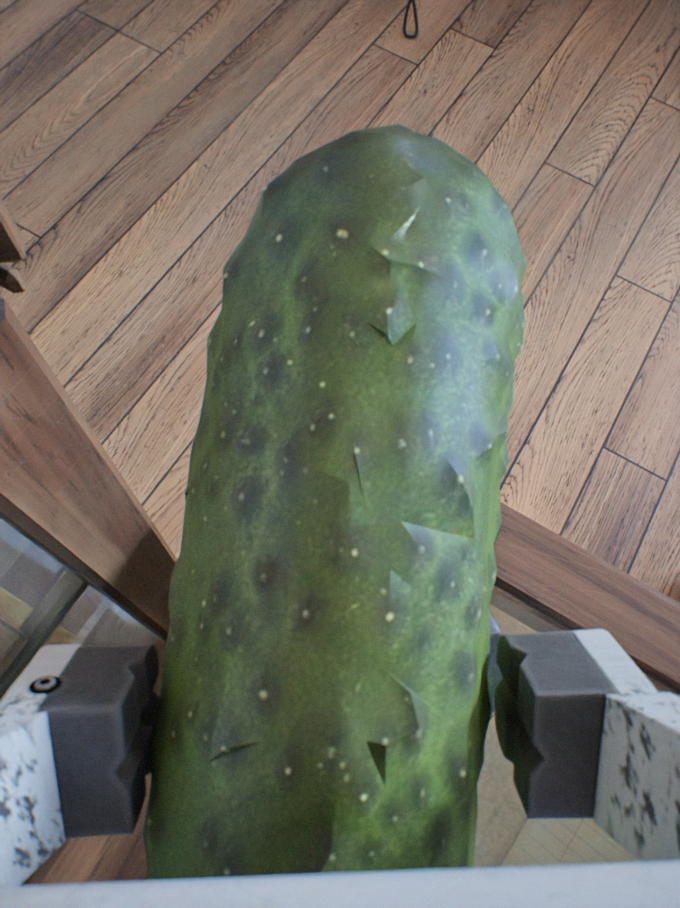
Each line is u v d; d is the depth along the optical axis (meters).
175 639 0.085
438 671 0.078
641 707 0.075
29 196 1.452
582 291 1.450
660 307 1.447
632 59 1.754
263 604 0.077
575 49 1.755
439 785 0.075
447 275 0.084
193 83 1.616
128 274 1.390
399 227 0.085
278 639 0.075
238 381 0.088
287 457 0.079
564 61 1.734
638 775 0.076
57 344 1.316
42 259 1.391
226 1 1.738
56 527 0.242
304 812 0.071
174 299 1.374
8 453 0.194
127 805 0.080
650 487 1.279
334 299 0.082
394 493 0.078
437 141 0.101
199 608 0.083
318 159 0.096
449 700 0.078
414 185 0.087
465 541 0.083
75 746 0.078
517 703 0.086
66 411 0.210
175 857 0.080
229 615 0.079
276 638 0.076
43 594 0.961
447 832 0.076
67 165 1.492
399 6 1.776
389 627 0.074
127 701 0.080
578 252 1.491
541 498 1.256
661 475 1.291
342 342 0.081
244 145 1.550
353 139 0.095
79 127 1.538
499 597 0.303
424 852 0.074
